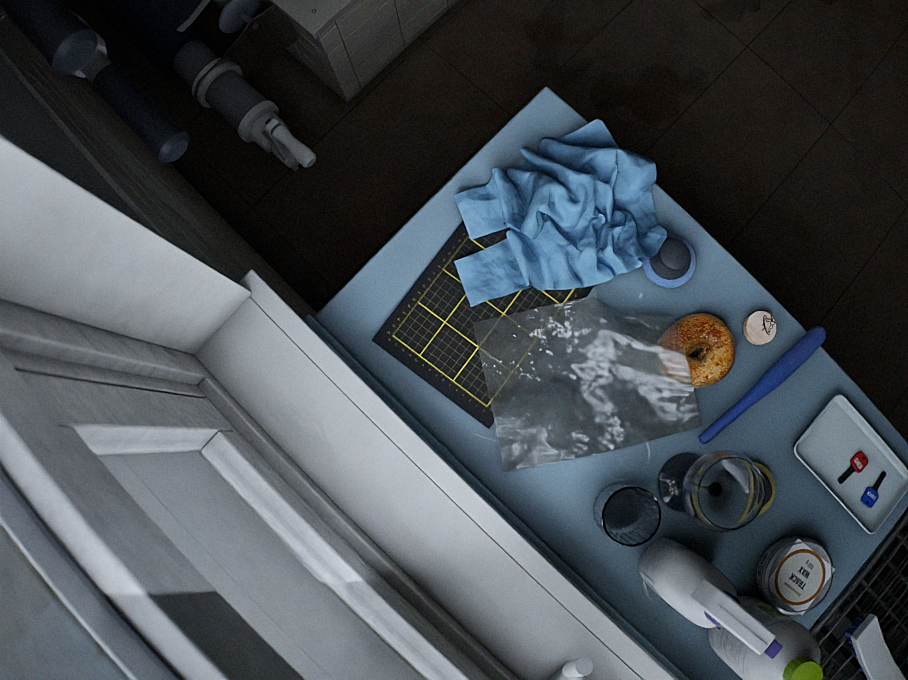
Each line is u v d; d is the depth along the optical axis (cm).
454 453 96.9
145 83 201.2
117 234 58.8
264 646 46.7
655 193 99.2
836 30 193.3
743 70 193.1
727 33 194.5
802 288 186.1
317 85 198.2
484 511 88.3
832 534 93.1
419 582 87.8
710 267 97.8
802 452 94.2
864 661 86.3
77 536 37.8
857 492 93.1
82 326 63.8
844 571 92.4
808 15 194.2
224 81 159.0
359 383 90.6
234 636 41.5
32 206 47.1
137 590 37.4
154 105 68.3
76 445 47.9
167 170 153.6
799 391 95.4
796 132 190.5
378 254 100.1
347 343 99.1
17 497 37.8
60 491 38.3
